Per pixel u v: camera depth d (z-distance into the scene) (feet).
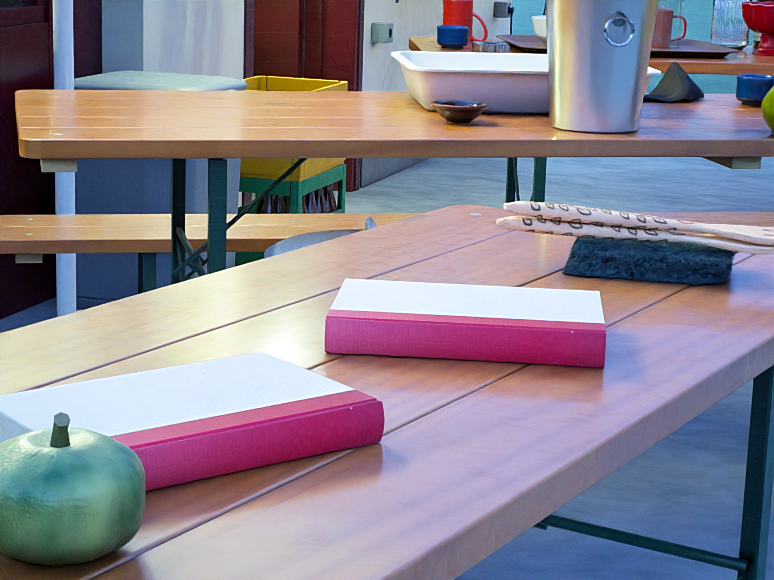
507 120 8.788
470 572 9.308
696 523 10.160
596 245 5.216
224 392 3.524
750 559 5.037
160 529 3.004
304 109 8.968
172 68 16.055
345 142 7.921
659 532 9.994
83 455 2.789
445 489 3.255
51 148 7.623
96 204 14.520
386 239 5.622
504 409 3.781
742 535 5.037
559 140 8.158
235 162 15.001
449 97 8.967
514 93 8.995
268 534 2.997
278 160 16.128
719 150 8.356
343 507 3.141
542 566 9.425
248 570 2.834
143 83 14.304
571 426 3.673
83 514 2.744
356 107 9.126
